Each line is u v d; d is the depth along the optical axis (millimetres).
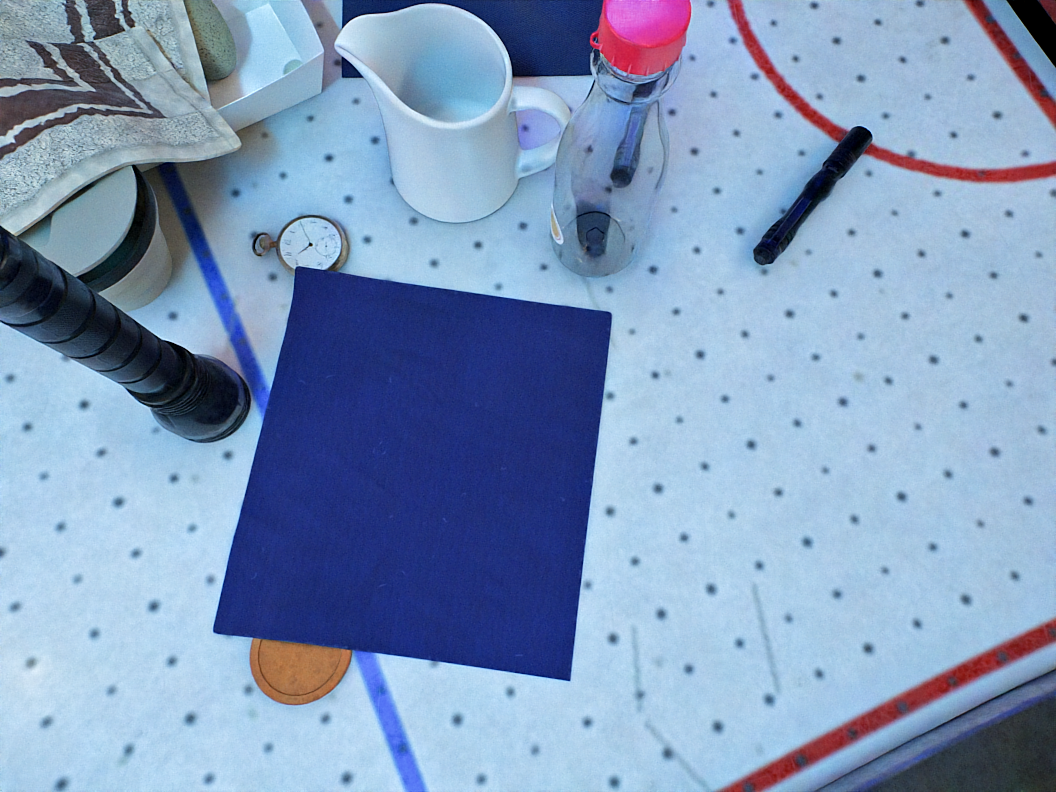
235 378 492
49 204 436
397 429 511
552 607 484
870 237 557
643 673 476
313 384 518
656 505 503
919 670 481
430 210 541
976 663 483
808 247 554
